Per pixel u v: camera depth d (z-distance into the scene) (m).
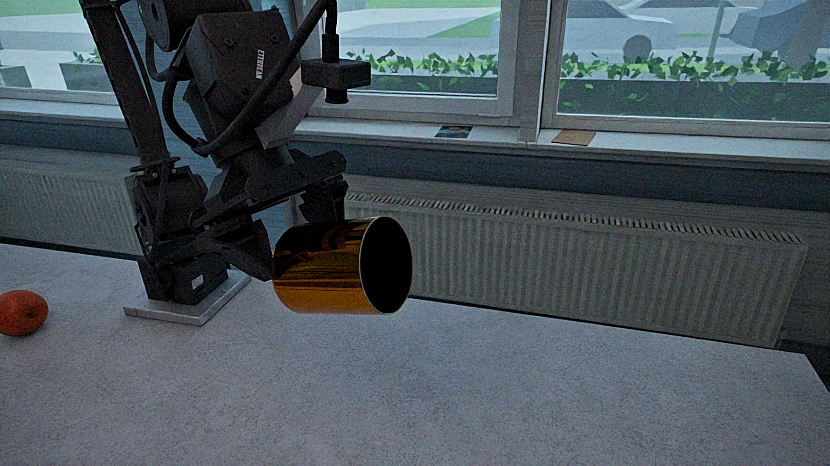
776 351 0.667
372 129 2.034
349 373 0.642
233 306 0.784
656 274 1.789
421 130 2.005
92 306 0.793
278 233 2.297
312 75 0.348
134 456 0.538
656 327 1.870
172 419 0.582
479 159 1.894
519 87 1.955
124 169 2.447
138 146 0.701
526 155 1.858
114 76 0.693
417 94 2.091
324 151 2.067
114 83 0.696
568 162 1.808
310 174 0.418
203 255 0.764
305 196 0.475
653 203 1.806
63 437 0.564
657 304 1.834
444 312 0.757
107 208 2.416
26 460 0.539
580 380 0.623
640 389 0.608
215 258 0.792
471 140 1.866
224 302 0.785
